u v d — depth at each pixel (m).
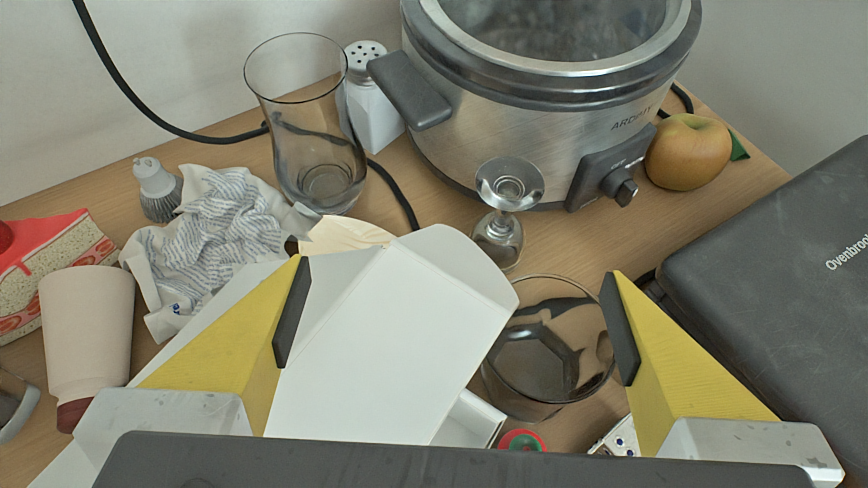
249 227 0.450
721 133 0.453
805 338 0.329
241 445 0.084
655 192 0.505
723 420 0.106
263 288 0.140
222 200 0.450
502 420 0.334
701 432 0.104
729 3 0.539
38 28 0.395
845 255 0.361
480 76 0.356
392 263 0.213
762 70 0.540
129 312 0.400
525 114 0.369
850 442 0.298
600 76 0.352
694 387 0.117
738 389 0.117
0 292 0.379
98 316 0.376
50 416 0.388
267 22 0.491
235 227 0.441
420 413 0.185
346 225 0.459
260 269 0.337
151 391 0.107
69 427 0.351
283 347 0.132
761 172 0.520
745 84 0.563
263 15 0.484
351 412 0.184
